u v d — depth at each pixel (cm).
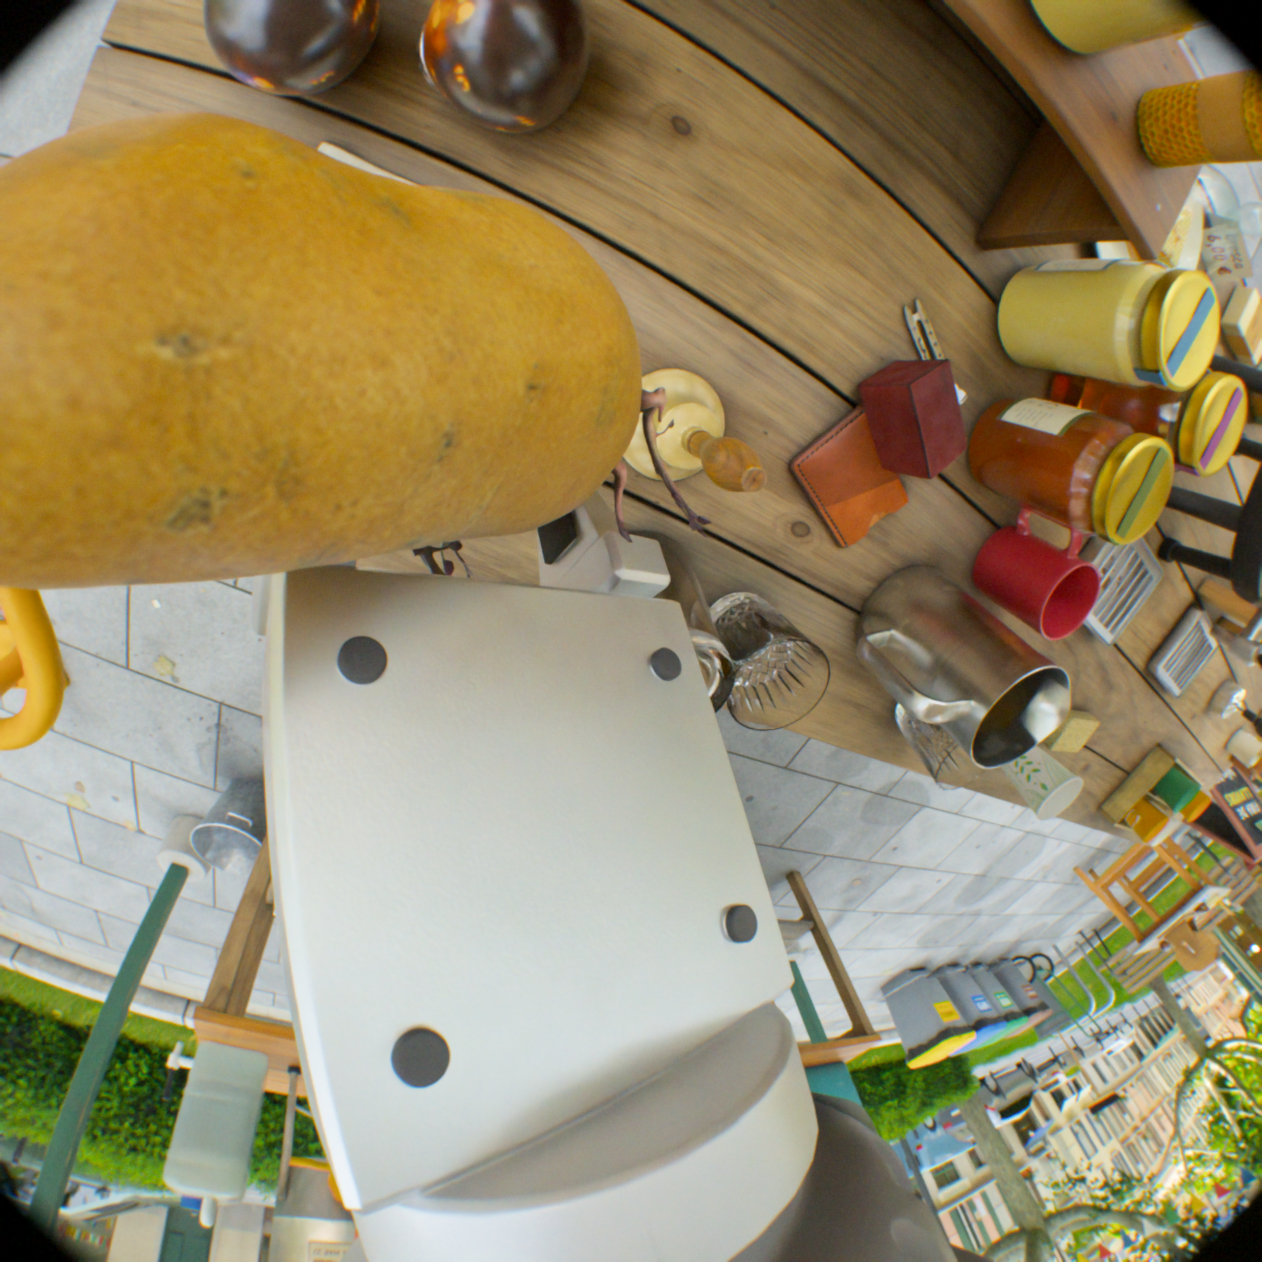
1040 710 38.7
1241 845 177.1
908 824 221.1
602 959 6.2
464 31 16.7
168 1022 208.2
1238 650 36.9
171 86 19.0
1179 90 13.7
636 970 6.4
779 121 27.1
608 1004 5.9
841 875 232.5
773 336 34.8
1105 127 17.0
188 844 140.9
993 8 13.9
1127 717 71.5
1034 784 58.5
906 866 243.5
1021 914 340.0
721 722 164.9
